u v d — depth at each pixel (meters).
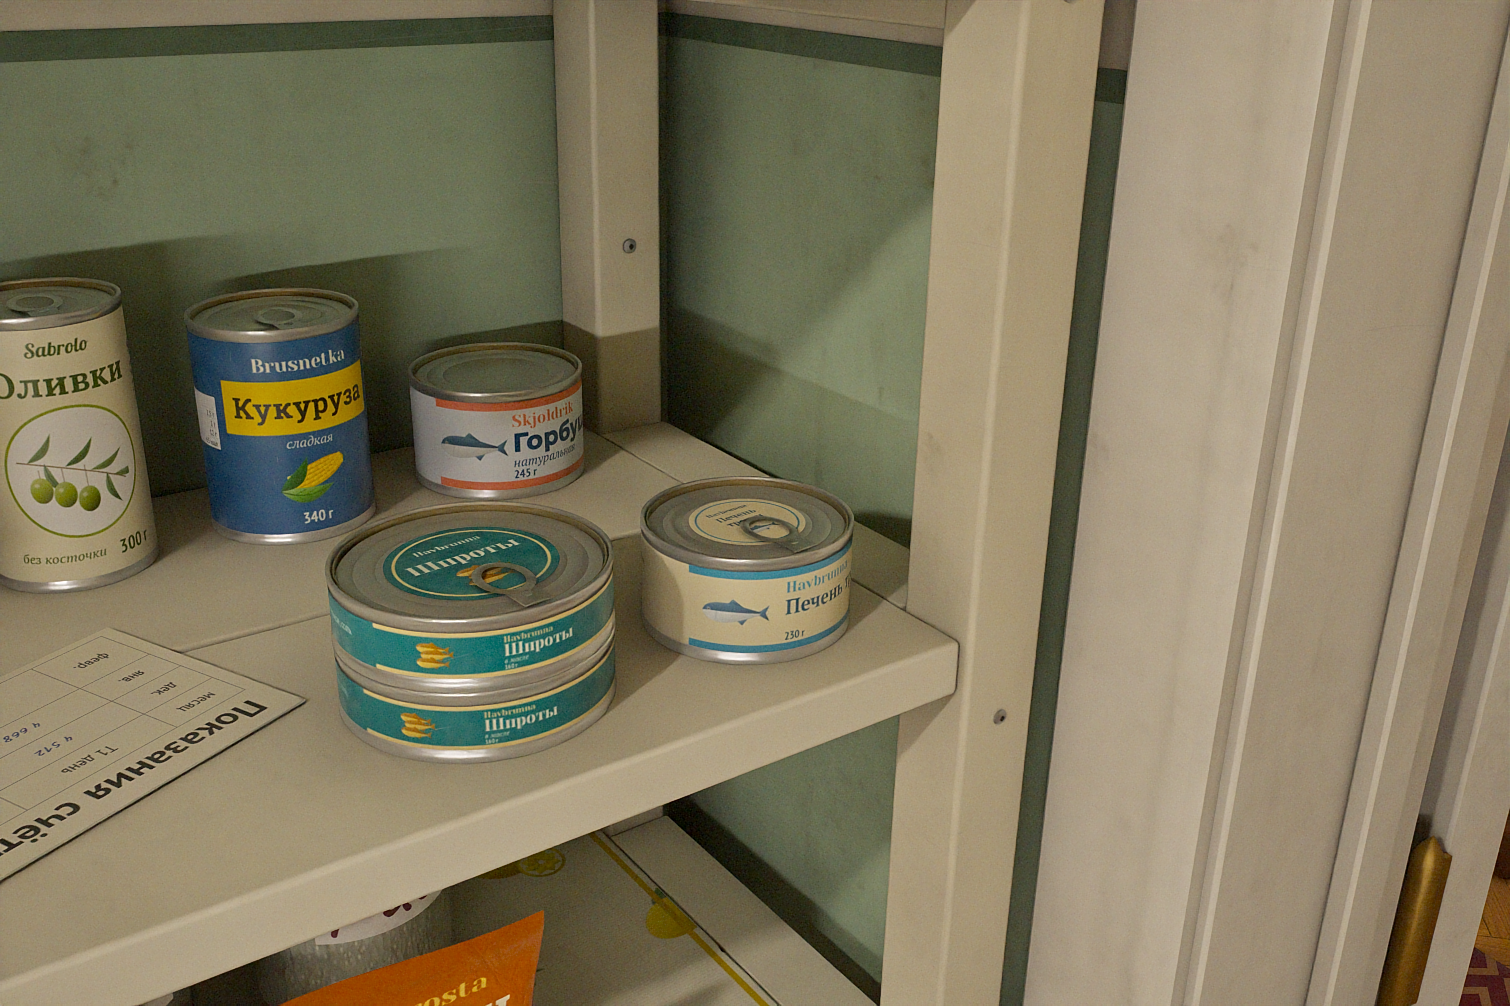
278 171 0.675
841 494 0.729
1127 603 0.572
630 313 0.766
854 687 0.538
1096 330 0.569
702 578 0.536
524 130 0.741
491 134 0.731
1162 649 0.562
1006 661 0.581
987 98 0.496
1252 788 0.568
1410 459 0.557
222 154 0.658
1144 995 0.605
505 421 0.676
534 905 0.815
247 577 0.608
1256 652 0.538
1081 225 0.564
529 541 0.523
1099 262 0.560
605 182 0.732
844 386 0.708
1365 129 0.470
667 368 0.842
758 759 0.521
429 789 0.466
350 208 0.701
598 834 0.878
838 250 0.690
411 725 0.477
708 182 0.768
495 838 0.461
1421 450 0.557
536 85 0.737
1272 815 0.585
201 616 0.574
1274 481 0.514
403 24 0.687
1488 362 0.544
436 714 0.473
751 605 0.536
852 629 0.574
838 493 0.731
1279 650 0.546
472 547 0.517
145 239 0.650
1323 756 0.595
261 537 0.637
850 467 0.718
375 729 0.485
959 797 0.592
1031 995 0.666
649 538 0.550
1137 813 0.591
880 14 0.540
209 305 0.645
